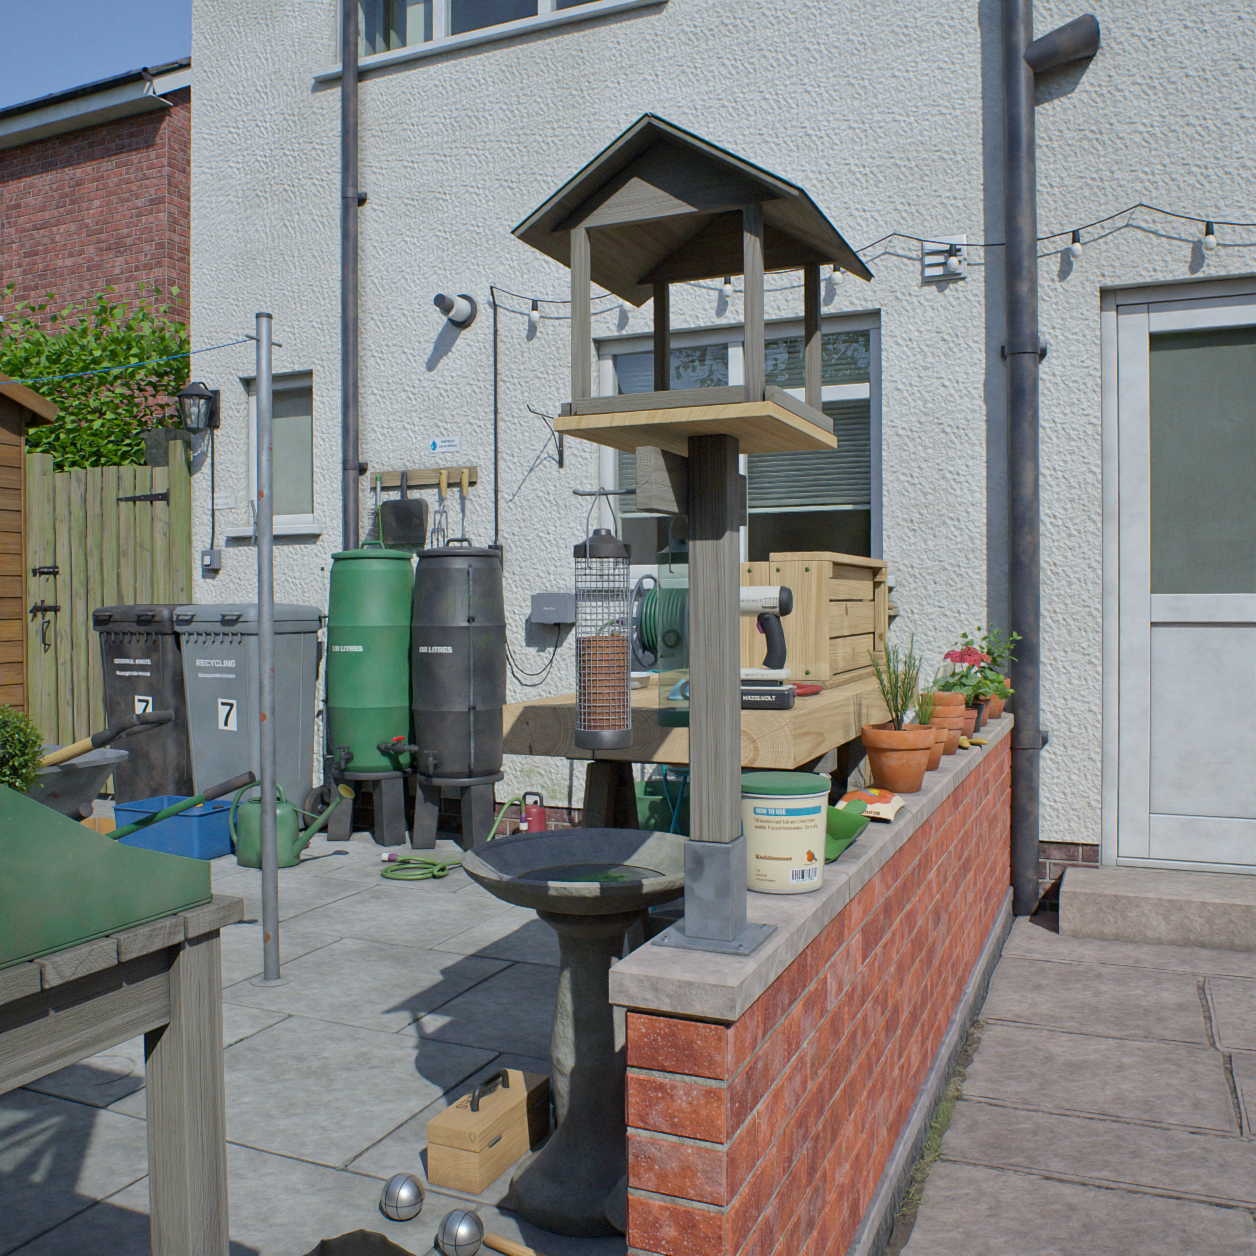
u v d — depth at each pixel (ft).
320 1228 6.160
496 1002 9.751
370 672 16.000
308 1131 7.322
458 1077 8.182
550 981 10.291
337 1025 9.207
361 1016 9.419
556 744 7.560
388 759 16.160
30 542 20.333
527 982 10.266
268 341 10.199
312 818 16.973
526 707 7.644
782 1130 4.809
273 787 10.270
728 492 4.493
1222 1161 7.443
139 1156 6.955
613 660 4.394
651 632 14.498
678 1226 4.205
